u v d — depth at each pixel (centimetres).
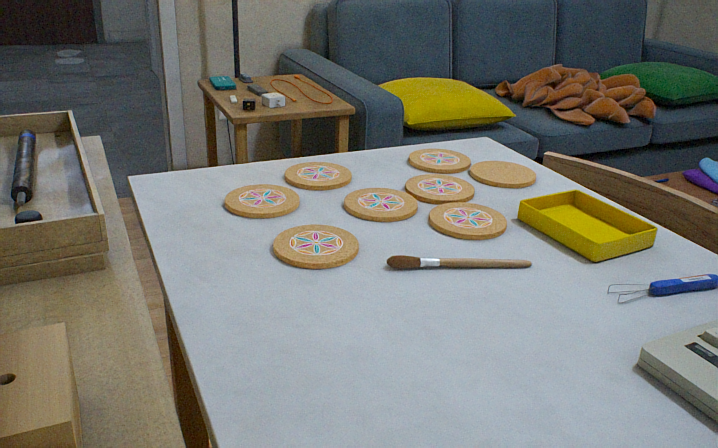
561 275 67.6
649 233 72.8
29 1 543.6
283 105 191.1
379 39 253.4
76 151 88.1
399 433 45.9
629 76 258.0
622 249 71.6
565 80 256.7
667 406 49.5
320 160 97.1
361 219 78.5
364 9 249.1
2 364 40.5
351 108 192.5
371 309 60.4
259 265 67.2
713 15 318.7
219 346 54.4
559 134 231.8
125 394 48.6
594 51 298.5
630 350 56.0
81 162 79.4
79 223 62.8
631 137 244.8
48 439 36.2
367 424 46.6
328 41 257.6
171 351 95.7
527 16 279.0
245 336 55.8
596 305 62.5
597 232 76.6
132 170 297.5
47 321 56.8
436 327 58.1
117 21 577.3
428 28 262.4
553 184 91.5
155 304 196.4
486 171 93.3
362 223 77.5
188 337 55.4
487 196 86.6
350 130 206.1
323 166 92.7
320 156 98.8
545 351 55.4
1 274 61.3
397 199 82.7
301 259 67.3
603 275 68.0
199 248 70.2
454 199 83.4
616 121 240.0
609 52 302.2
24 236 61.0
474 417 47.7
